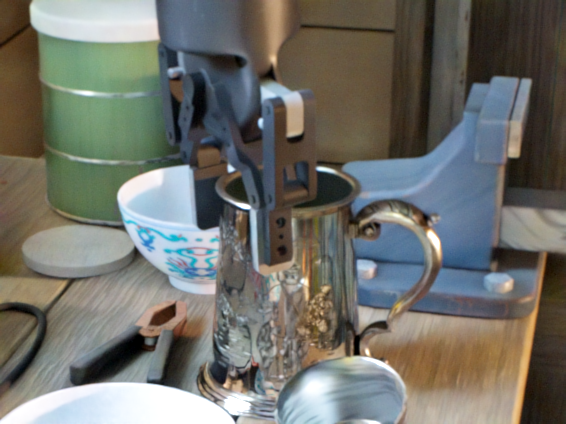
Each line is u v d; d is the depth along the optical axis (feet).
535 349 7.729
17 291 3.465
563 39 7.072
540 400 7.927
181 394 2.573
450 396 2.981
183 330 3.227
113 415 2.615
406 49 6.379
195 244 3.267
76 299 3.418
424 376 3.058
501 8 7.082
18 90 6.725
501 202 3.318
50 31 3.627
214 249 3.273
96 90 3.642
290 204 2.621
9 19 6.538
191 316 3.329
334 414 2.752
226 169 2.914
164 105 2.915
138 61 3.606
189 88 2.730
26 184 4.088
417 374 3.066
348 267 2.859
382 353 3.152
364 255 3.428
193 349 3.185
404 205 2.798
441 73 6.686
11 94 6.651
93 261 3.539
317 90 6.861
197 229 3.242
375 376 2.671
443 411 2.928
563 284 7.538
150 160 3.722
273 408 2.904
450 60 6.852
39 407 2.563
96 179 3.748
